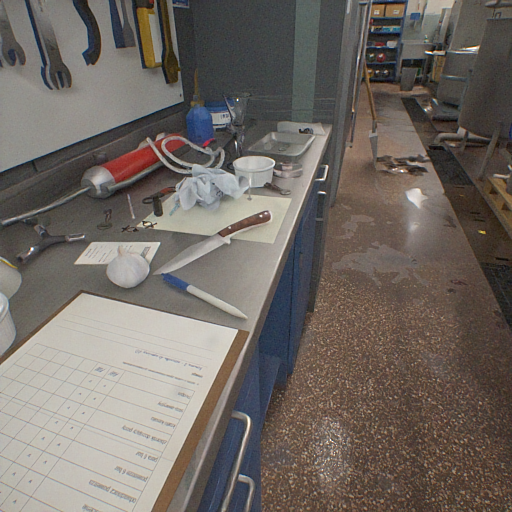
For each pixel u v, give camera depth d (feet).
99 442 0.862
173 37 3.277
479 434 3.764
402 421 3.910
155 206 1.902
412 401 4.120
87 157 2.377
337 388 4.292
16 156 1.893
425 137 14.203
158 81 3.138
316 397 4.190
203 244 1.638
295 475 3.448
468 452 3.605
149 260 1.572
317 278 5.152
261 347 3.933
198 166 2.214
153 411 0.932
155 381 1.014
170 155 2.490
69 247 1.685
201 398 0.964
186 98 3.775
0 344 1.099
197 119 3.021
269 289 1.395
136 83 2.832
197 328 1.195
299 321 4.071
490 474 3.417
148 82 2.991
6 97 1.791
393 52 28.684
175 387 0.996
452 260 6.623
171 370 1.046
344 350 4.803
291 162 2.544
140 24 2.698
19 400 0.964
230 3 3.497
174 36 3.291
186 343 1.138
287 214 1.951
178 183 2.165
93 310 1.279
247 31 3.593
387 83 28.840
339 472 3.465
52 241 1.681
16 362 1.078
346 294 5.824
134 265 1.347
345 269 6.432
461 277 6.165
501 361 4.591
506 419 3.903
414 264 6.532
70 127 2.232
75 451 0.843
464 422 3.885
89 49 2.294
